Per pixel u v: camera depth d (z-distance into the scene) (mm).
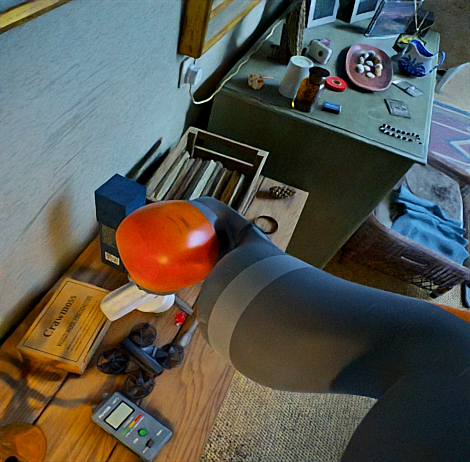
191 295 943
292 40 1294
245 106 1251
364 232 1881
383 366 320
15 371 766
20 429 674
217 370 844
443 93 3627
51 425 721
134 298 651
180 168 1117
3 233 654
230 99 1249
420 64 1475
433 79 1558
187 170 1108
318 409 1614
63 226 845
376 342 318
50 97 602
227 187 1110
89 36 621
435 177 2182
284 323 336
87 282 911
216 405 799
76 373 781
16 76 517
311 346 328
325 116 1231
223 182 1119
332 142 1250
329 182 1378
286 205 1197
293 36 1281
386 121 1284
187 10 895
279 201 1201
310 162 1338
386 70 1496
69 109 663
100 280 921
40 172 671
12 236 683
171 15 853
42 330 761
